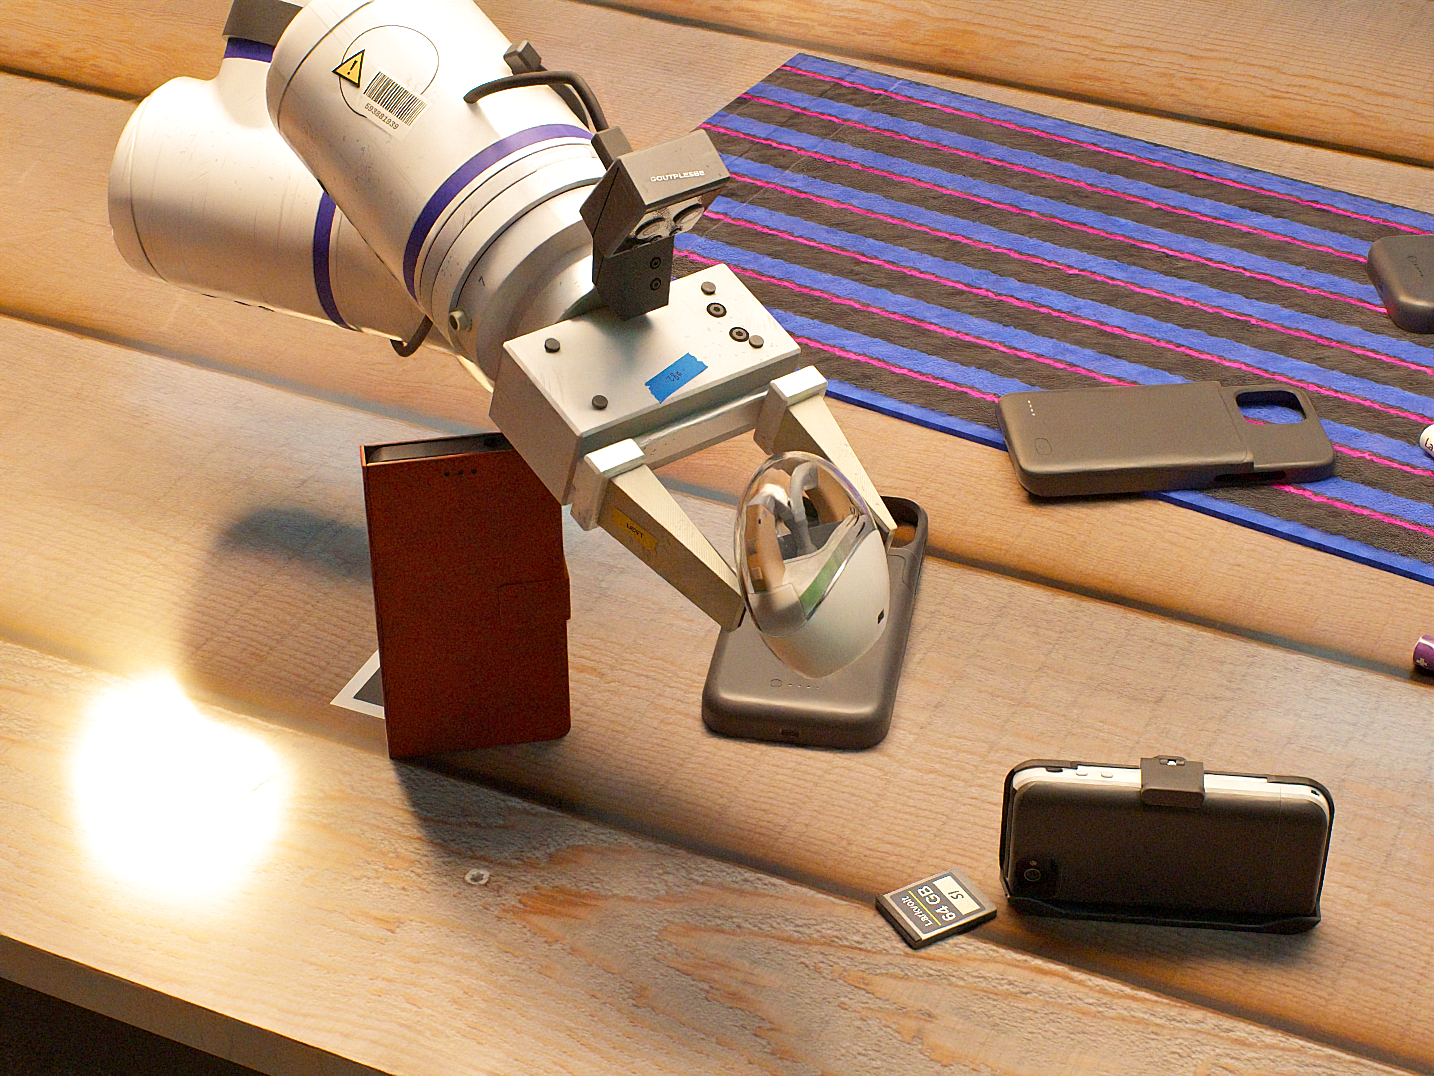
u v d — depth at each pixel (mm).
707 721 1205
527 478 1119
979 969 1082
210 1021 1069
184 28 1807
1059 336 1471
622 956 1088
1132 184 1613
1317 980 1076
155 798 1168
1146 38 1789
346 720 1211
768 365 1081
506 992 1072
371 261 1240
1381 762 1185
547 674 1178
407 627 1151
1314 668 1239
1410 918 1104
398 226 1103
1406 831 1148
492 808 1162
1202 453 1346
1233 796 1070
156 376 1449
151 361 1462
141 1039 1114
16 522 1338
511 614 1154
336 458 1384
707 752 1192
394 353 1467
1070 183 1615
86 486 1364
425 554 1131
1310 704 1218
